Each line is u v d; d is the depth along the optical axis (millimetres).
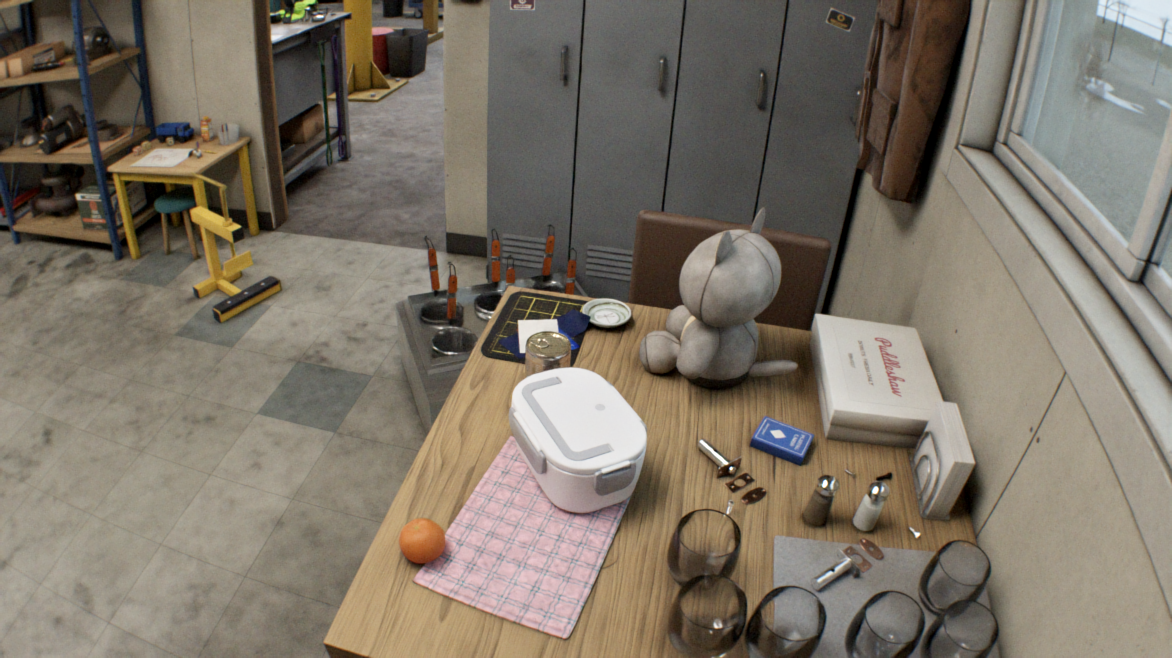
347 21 4961
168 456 1995
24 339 2410
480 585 901
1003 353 1030
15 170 3393
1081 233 915
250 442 2095
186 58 2833
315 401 2287
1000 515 936
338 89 3652
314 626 1583
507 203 2486
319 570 1729
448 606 872
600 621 871
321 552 1780
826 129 2133
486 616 865
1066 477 764
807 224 2324
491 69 2224
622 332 1417
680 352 1204
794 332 1456
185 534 1755
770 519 1031
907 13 1376
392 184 3790
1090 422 729
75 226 3037
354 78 5214
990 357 1081
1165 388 637
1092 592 636
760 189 2291
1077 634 641
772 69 2063
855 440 1179
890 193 1523
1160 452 565
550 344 1184
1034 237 951
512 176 2426
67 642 1372
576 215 2465
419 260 3106
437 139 4416
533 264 2601
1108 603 597
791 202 2293
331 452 2099
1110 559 618
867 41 1949
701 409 1237
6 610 1388
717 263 1128
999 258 1088
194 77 2884
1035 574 785
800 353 1395
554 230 2512
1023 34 1132
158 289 2797
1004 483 945
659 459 1129
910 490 1086
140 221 3105
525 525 993
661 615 883
